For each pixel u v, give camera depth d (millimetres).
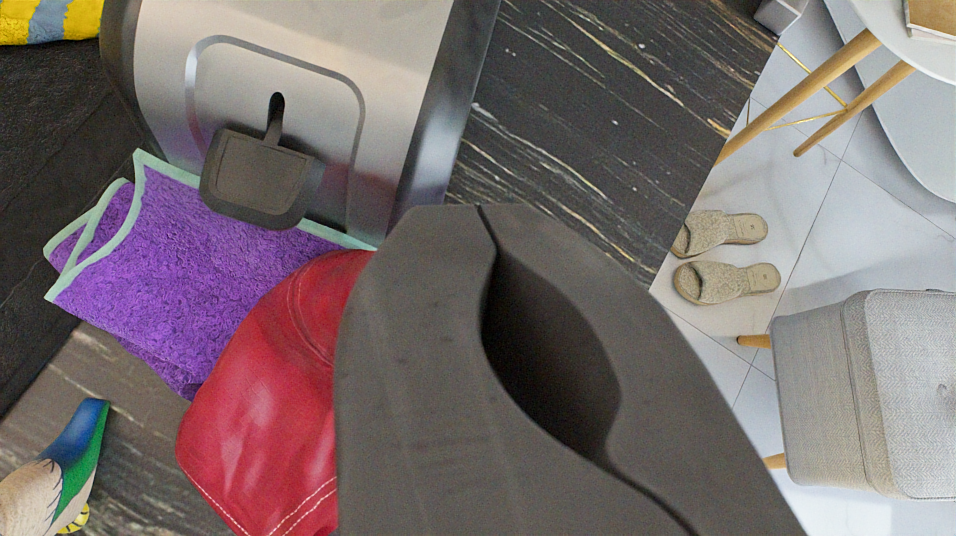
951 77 879
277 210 229
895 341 971
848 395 1016
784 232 1433
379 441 86
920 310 994
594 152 441
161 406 343
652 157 450
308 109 228
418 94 226
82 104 370
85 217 344
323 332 263
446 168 247
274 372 320
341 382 93
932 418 948
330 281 251
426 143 232
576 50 459
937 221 1536
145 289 325
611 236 427
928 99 1373
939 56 884
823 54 1592
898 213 1516
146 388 344
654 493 85
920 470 925
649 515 82
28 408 330
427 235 132
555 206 424
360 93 224
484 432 89
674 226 439
